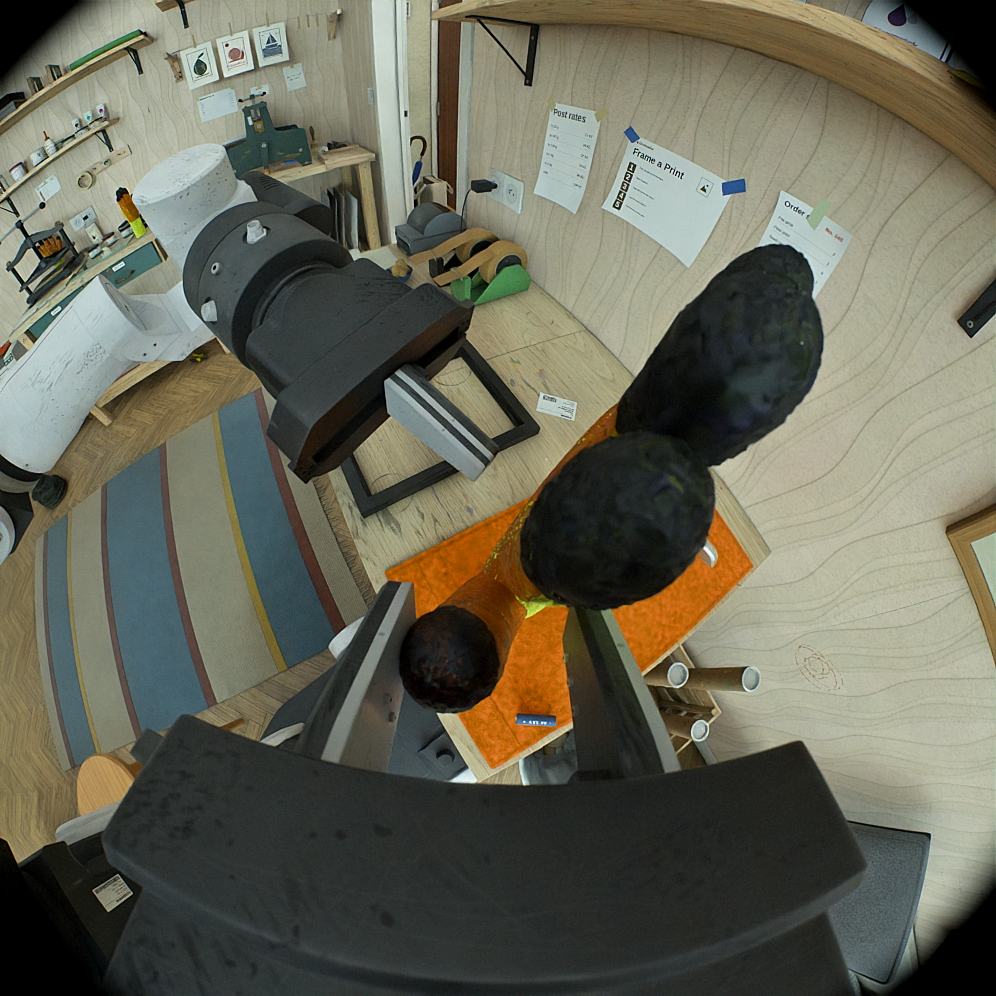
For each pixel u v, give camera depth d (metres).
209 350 1.680
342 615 1.123
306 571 1.178
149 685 0.889
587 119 0.405
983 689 0.147
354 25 0.675
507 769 0.940
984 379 0.133
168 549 1.145
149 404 1.483
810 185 0.217
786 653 0.539
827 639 0.437
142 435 1.389
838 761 0.420
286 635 1.069
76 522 1.121
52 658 0.802
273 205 0.142
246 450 1.381
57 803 0.479
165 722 0.840
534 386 0.632
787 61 0.123
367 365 0.138
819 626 0.451
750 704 0.679
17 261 0.543
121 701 0.827
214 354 1.663
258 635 1.054
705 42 0.176
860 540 0.348
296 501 1.294
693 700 0.849
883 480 0.294
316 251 0.143
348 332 0.142
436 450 0.175
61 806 0.482
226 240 0.122
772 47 0.111
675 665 0.628
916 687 0.263
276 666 1.016
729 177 0.297
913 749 0.250
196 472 1.313
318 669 1.037
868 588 0.347
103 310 0.118
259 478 1.326
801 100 0.152
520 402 0.613
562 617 0.451
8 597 0.844
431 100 1.366
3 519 0.088
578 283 0.680
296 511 1.276
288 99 1.010
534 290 0.781
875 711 0.339
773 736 0.615
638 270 0.529
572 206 0.559
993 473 0.146
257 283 0.128
